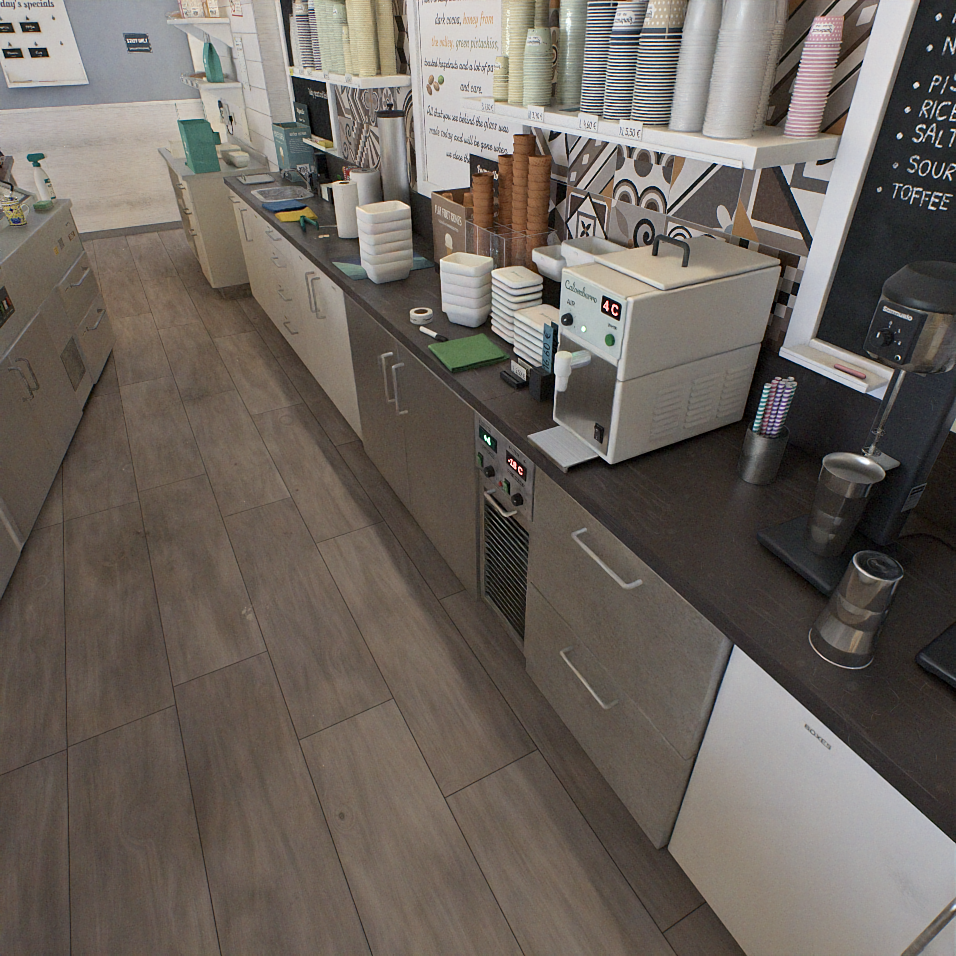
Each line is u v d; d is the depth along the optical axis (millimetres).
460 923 1509
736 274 1299
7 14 5364
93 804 1752
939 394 986
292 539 2646
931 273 871
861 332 1277
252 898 1558
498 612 2058
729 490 1346
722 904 1373
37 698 2033
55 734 1928
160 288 5221
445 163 2605
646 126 1345
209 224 4640
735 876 1300
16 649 2195
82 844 1667
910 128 1100
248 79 4446
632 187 1733
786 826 1117
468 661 2128
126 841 1671
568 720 1764
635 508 1301
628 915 1518
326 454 3167
